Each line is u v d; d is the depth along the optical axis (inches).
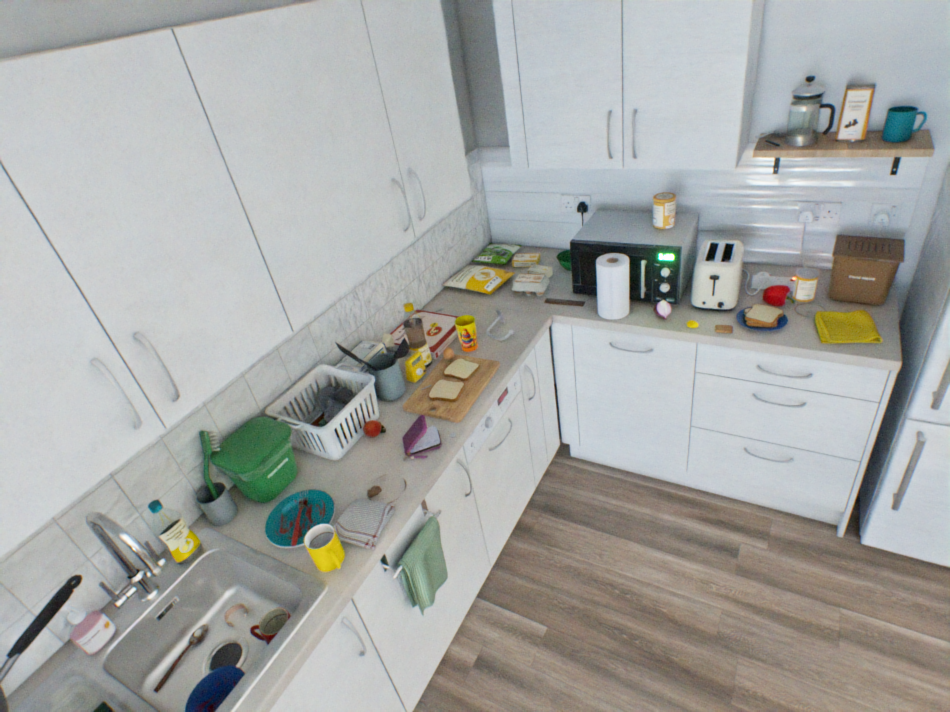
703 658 79.23
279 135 53.75
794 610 82.70
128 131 41.96
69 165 38.99
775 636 80.14
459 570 79.34
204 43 45.94
